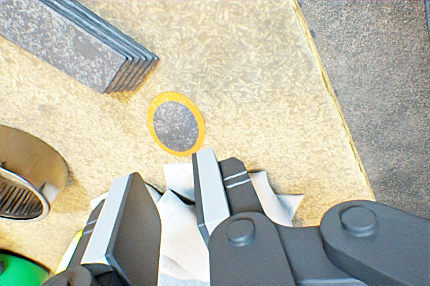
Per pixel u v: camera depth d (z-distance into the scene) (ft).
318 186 0.558
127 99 0.447
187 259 0.557
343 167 0.516
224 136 0.486
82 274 0.178
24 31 0.329
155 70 0.407
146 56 0.375
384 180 4.962
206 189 0.229
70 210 0.695
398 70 3.529
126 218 0.235
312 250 0.166
